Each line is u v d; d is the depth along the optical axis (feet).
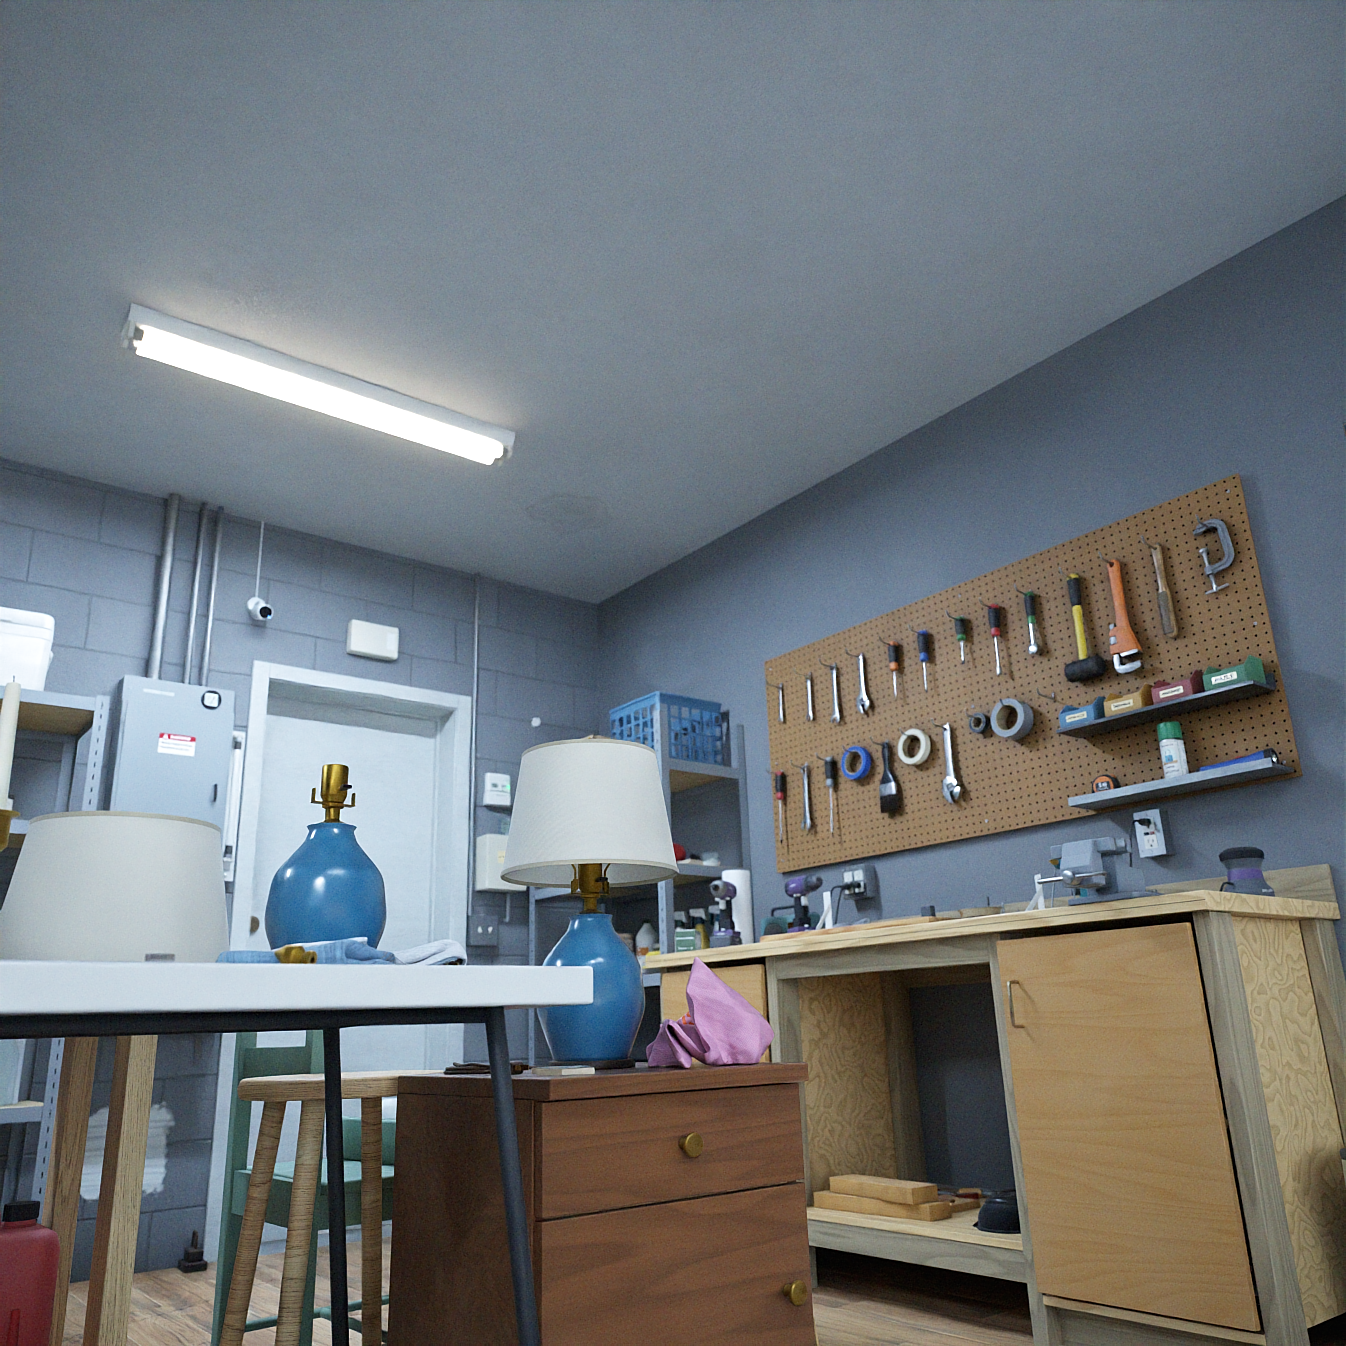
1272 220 9.484
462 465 13.076
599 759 5.362
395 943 14.546
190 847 4.270
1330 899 8.371
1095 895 7.811
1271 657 8.991
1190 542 9.701
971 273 10.024
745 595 14.565
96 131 8.141
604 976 5.168
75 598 12.656
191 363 10.475
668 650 15.725
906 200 9.105
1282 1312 6.553
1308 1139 7.530
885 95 8.067
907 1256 8.684
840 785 12.544
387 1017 3.670
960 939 8.773
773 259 9.750
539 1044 14.830
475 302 10.183
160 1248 11.522
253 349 10.653
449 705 15.266
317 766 14.511
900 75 7.901
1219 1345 6.931
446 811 15.080
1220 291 9.952
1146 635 9.887
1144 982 7.453
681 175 8.755
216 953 4.251
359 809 14.717
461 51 7.586
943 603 11.788
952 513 12.001
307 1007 3.348
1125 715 9.478
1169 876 9.452
